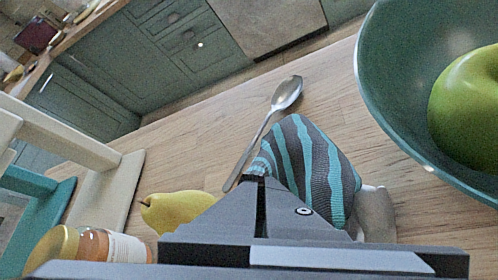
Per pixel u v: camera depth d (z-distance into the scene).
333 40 1.695
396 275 0.055
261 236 0.154
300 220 0.095
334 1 1.543
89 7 1.724
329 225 0.091
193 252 0.065
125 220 0.377
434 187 0.209
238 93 0.411
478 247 0.177
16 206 1.383
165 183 0.385
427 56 0.241
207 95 2.120
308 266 0.056
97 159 0.424
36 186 0.505
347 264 0.056
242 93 0.406
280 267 0.056
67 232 0.249
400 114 0.204
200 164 0.368
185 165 0.384
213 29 1.680
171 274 0.052
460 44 0.239
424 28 0.241
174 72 1.971
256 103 0.376
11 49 2.131
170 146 0.430
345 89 0.307
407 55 0.238
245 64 1.997
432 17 0.239
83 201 0.449
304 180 0.188
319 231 0.080
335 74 0.328
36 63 1.844
